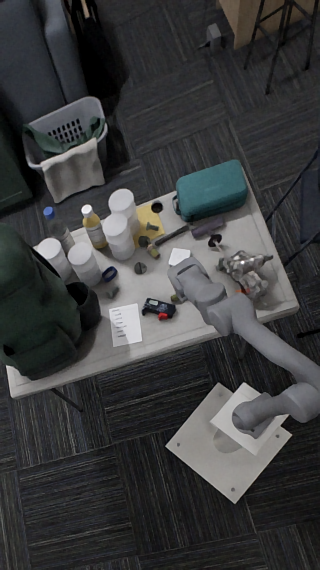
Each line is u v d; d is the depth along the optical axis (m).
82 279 1.218
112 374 1.913
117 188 2.149
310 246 1.788
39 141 2.099
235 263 1.012
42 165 1.981
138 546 1.702
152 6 2.375
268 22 2.043
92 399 1.913
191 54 2.214
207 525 1.645
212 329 1.069
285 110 1.975
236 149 2.002
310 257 1.777
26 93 1.968
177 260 1.127
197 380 1.793
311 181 1.371
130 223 1.214
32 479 1.906
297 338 1.714
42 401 1.985
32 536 1.842
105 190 2.168
